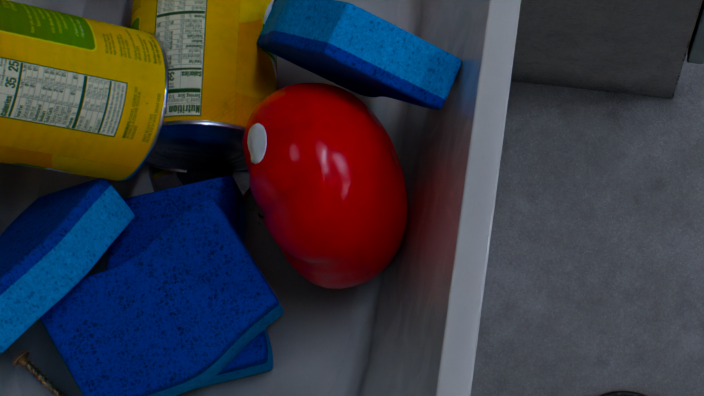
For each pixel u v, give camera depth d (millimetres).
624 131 1538
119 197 704
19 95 638
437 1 763
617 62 1478
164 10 719
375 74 655
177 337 676
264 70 729
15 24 645
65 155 667
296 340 731
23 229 697
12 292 647
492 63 641
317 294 740
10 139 647
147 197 729
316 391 722
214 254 692
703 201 1511
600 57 1471
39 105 645
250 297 685
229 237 695
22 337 727
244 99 712
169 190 731
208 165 755
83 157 672
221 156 742
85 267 672
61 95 651
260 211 756
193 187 732
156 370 670
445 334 596
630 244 1492
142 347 674
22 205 751
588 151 1529
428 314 629
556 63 1497
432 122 708
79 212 681
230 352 686
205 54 709
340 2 651
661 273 1481
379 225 662
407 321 662
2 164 744
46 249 659
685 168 1525
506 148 1527
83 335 675
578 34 1424
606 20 1386
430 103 669
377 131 678
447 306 601
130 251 719
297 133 648
